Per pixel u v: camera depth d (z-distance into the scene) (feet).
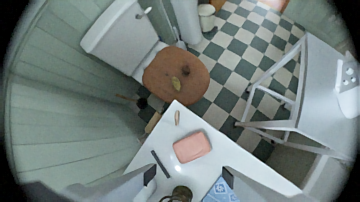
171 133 1.051
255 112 3.265
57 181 0.626
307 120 0.763
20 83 0.917
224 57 3.762
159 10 2.773
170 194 0.950
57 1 0.942
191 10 2.651
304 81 0.846
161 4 2.564
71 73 1.875
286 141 2.271
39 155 0.647
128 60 2.381
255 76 3.437
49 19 1.005
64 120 1.290
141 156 1.071
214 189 0.863
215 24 4.063
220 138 0.957
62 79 1.754
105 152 1.451
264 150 3.006
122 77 3.260
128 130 2.577
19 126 0.617
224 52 3.792
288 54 1.291
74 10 1.256
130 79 3.605
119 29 1.747
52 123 1.062
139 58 2.624
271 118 3.119
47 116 1.061
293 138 2.292
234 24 3.902
